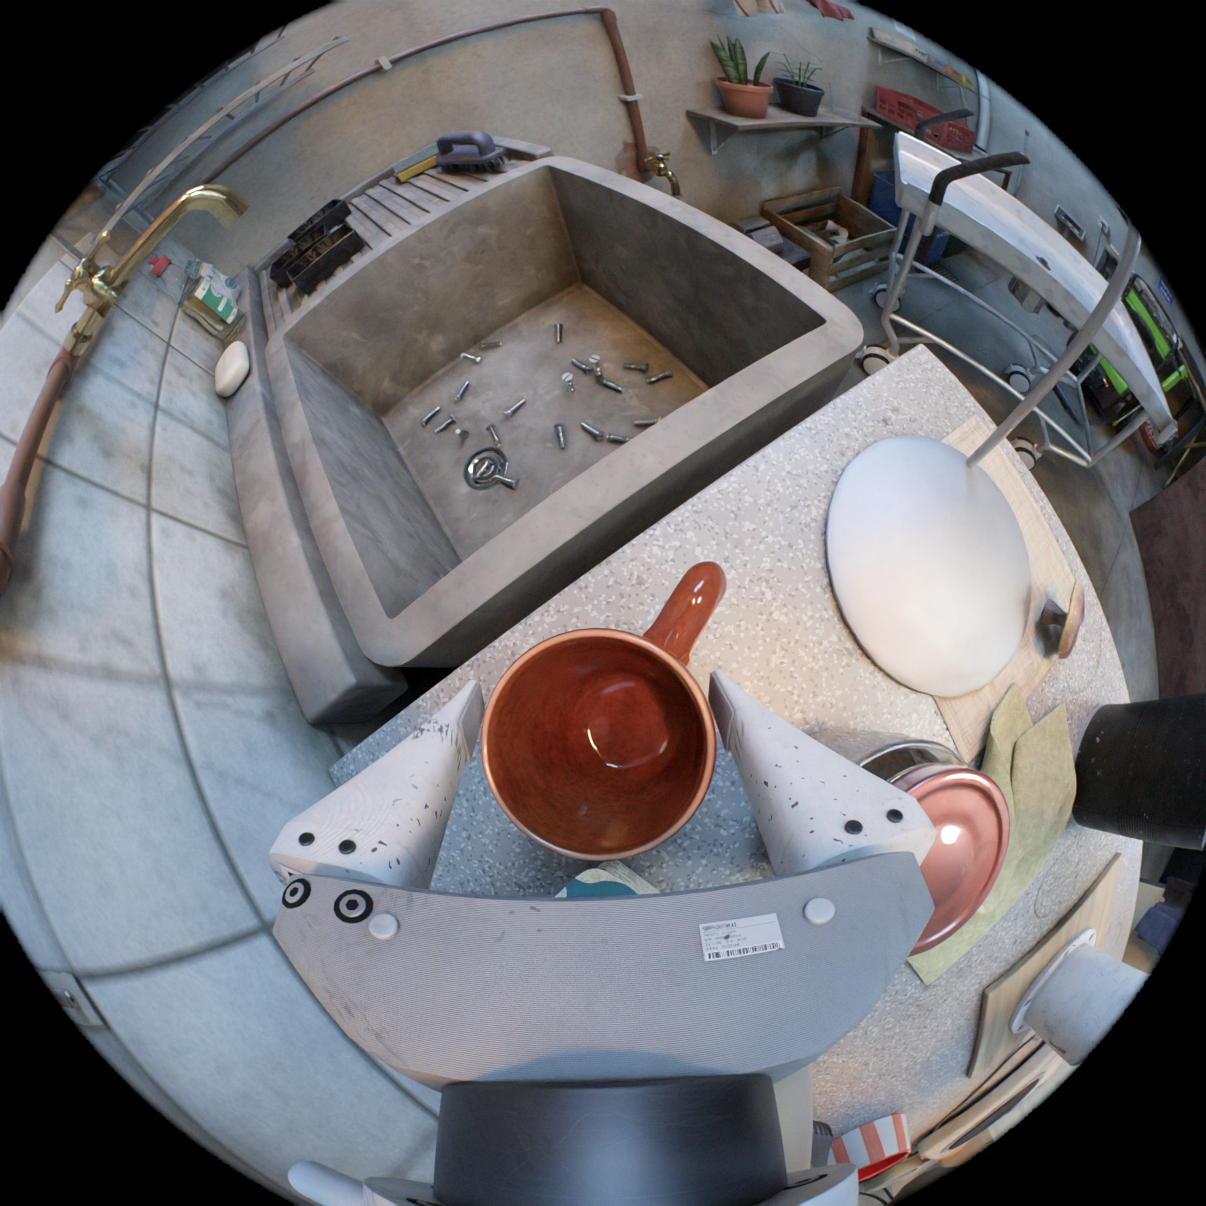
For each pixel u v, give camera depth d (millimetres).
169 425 277
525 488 616
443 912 67
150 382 253
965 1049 141
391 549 418
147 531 216
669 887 238
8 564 59
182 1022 56
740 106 552
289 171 386
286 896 65
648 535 275
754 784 122
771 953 56
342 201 468
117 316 184
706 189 959
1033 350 824
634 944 61
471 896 71
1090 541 906
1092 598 202
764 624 255
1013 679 214
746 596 259
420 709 283
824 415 267
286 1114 53
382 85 297
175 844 133
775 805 105
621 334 636
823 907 61
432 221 432
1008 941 170
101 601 152
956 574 228
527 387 646
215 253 435
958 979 176
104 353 170
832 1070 180
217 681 234
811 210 1137
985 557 225
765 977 52
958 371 1100
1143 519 735
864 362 1115
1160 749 82
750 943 58
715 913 65
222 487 340
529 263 585
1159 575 671
